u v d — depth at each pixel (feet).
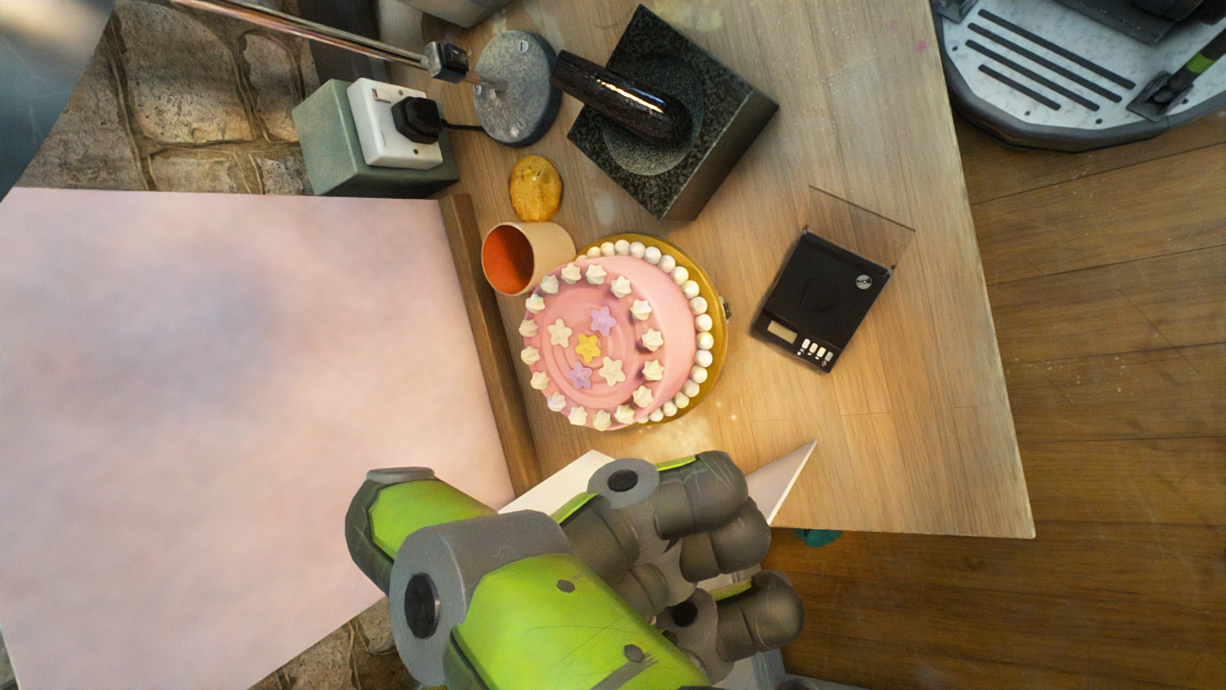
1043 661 4.021
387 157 1.890
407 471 0.265
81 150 1.738
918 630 4.466
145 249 1.413
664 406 1.696
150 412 1.366
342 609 1.669
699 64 1.409
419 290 2.103
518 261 2.120
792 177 1.577
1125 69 2.658
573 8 1.861
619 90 1.463
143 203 1.426
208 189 2.026
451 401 2.140
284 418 1.623
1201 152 3.125
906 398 1.521
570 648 0.164
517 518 0.227
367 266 1.935
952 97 3.337
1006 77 2.901
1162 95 2.523
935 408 1.486
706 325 1.575
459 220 2.203
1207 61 2.332
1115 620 3.742
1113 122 2.715
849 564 4.678
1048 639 3.978
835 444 1.650
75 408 1.255
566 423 2.224
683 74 1.510
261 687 1.896
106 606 1.243
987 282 3.785
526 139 2.006
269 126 2.261
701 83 1.415
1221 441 3.298
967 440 1.459
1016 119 2.916
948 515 1.517
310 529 1.631
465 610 0.183
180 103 1.992
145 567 1.309
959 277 1.401
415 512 0.230
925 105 1.374
